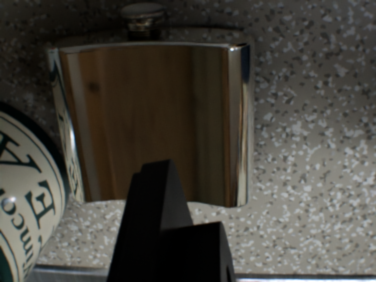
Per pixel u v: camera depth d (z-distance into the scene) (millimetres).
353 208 259
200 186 228
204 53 194
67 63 202
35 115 256
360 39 213
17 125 242
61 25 228
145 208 69
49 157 251
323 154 245
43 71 242
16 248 207
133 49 201
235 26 218
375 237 267
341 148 242
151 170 78
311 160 248
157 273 58
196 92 204
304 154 247
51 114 254
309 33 215
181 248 71
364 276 281
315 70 223
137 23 200
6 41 236
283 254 282
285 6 210
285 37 218
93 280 308
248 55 194
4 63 242
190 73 201
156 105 212
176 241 73
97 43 201
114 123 218
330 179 252
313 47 218
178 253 70
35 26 230
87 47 200
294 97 232
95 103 213
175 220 75
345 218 263
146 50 200
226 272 76
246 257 286
